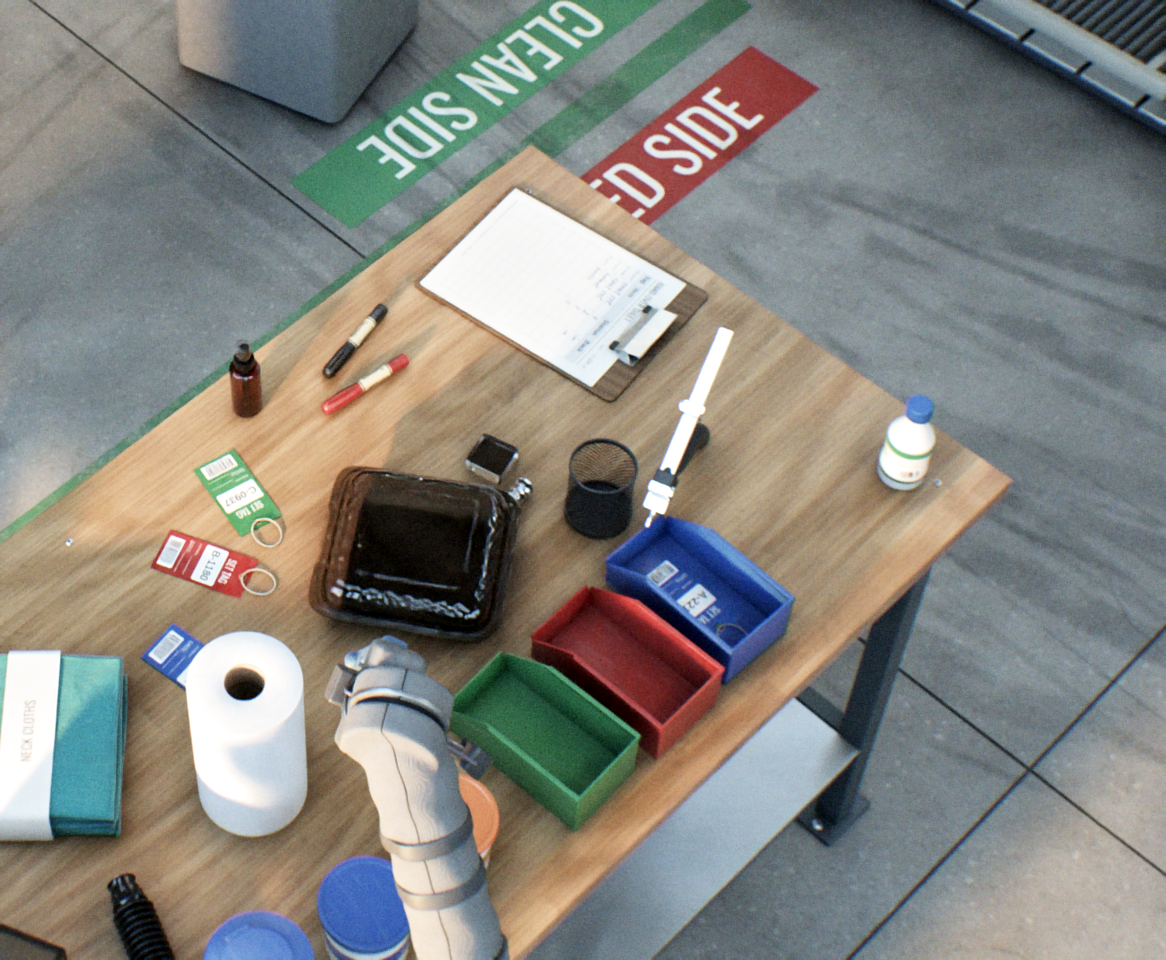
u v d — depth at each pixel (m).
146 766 2.646
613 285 3.065
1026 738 3.541
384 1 4.431
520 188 3.190
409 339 3.032
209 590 2.796
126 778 2.637
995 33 4.444
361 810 2.593
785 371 2.961
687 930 3.372
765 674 2.676
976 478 2.836
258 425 2.954
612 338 3.006
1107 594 3.698
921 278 4.147
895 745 3.546
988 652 3.642
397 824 1.893
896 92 4.452
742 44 4.562
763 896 3.399
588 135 4.426
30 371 4.129
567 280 3.075
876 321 4.089
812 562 2.771
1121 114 4.379
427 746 1.855
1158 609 3.675
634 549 2.768
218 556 2.826
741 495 2.840
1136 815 3.448
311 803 2.603
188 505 2.880
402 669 1.882
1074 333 4.045
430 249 3.132
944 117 4.401
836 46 4.543
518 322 3.033
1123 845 3.418
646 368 2.977
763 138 4.394
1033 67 4.474
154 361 4.127
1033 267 4.148
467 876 1.907
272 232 4.312
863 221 4.243
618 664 2.691
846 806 3.430
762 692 2.661
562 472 2.879
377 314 3.042
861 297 4.126
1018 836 3.437
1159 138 4.333
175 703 2.697
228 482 2.898
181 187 4.400
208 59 4.533
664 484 2.750
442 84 4.538
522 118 4.466
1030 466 3.868
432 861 1.895
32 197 4.407
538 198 3.176
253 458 2.921
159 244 4.309
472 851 1.915
